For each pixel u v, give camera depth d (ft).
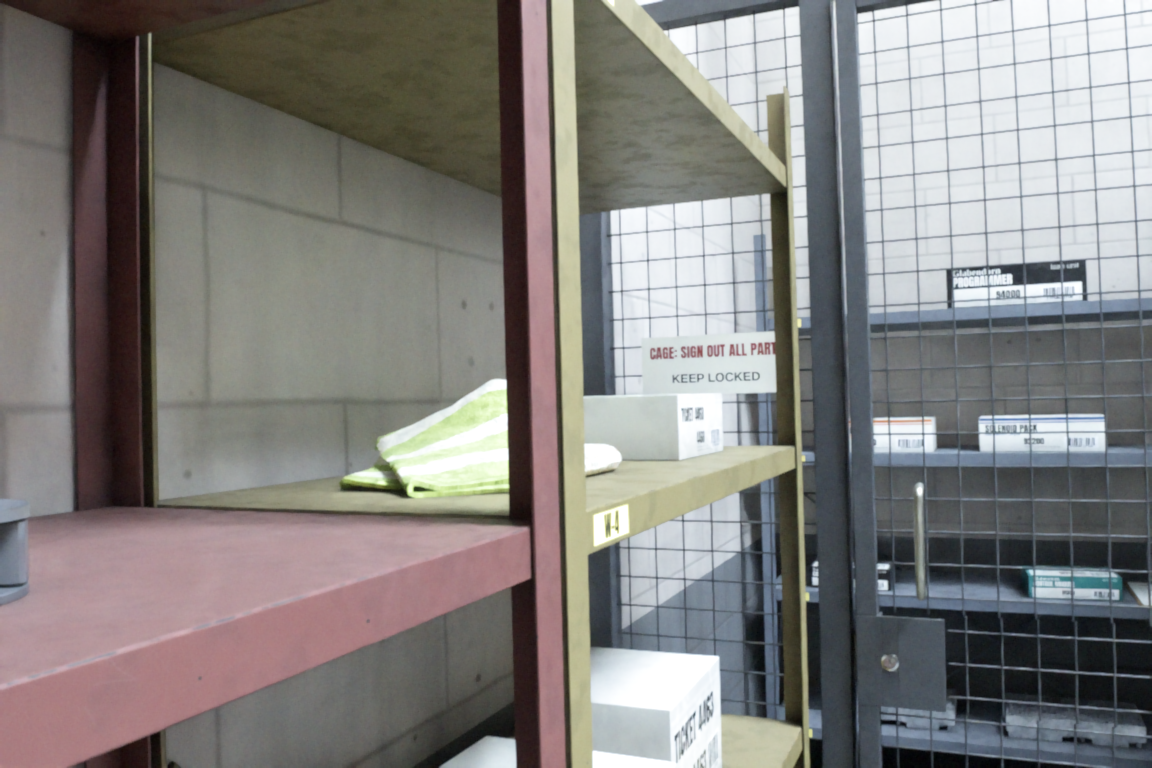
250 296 3.026
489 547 1.721
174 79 2.757
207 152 2.872
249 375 3.011
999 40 9.120
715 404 4.180
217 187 2.906
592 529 2.170
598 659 3.989
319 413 3.325
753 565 9.347
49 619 1.126
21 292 2.289
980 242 9.182
